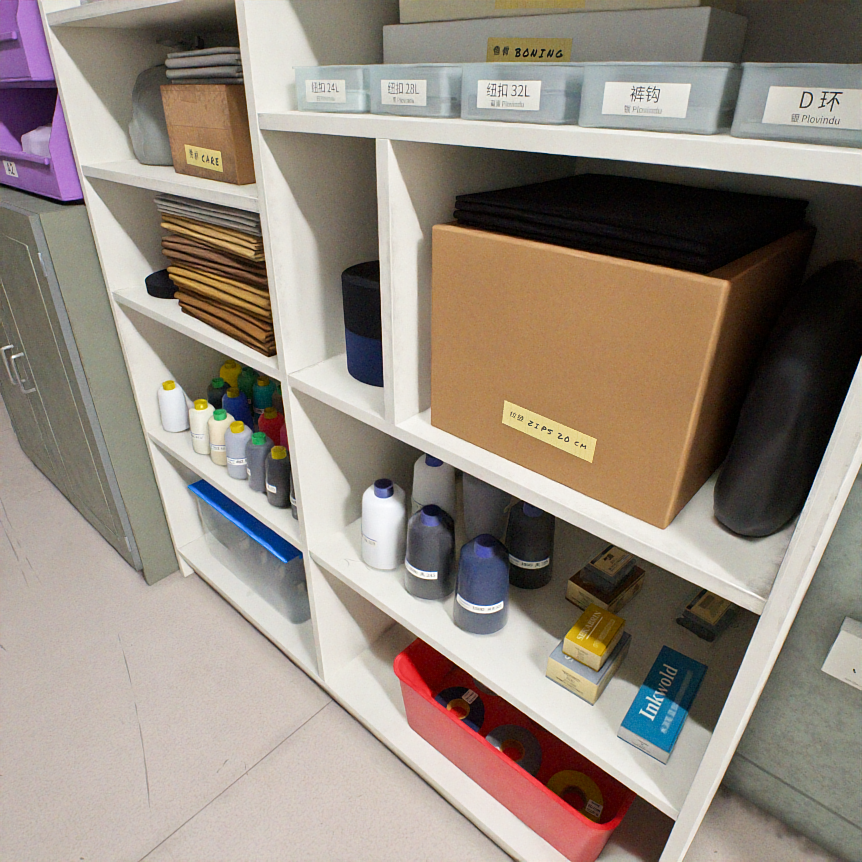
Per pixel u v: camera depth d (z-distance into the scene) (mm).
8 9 1274
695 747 727
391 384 721
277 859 1014
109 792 1106
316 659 1258
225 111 818
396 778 1140
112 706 1264
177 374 1388
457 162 671
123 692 1294
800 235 609
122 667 1350
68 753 1170
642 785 688
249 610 1373
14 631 1432
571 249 543
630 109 462
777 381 484
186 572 1599
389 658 1262
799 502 557
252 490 1184
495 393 654
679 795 677
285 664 1365
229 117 818
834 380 477
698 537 567
